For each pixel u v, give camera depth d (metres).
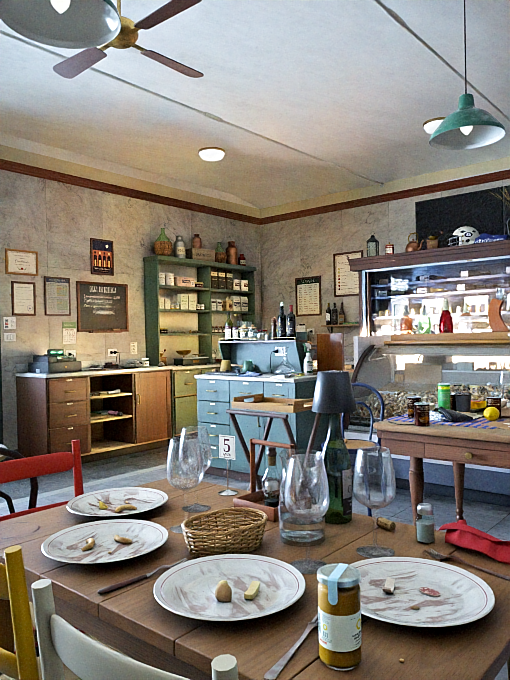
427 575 1.069
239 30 3.848
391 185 7.257
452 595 0.994
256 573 1.099
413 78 4.621
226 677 0.609
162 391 6.431
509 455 2.596
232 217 8.177
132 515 1.504
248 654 0.835
